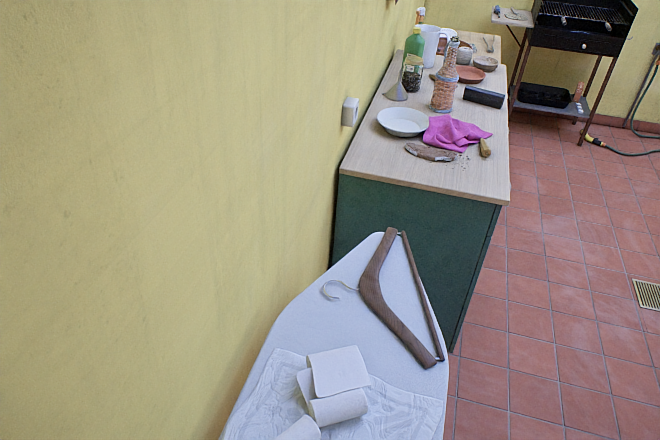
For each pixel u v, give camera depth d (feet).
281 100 3.107
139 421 2.141
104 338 1.751
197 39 1.948
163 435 2.417
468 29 12.408
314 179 4.474
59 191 1.386
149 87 1.701
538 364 6.832
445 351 3.386
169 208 2.011
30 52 1.194
